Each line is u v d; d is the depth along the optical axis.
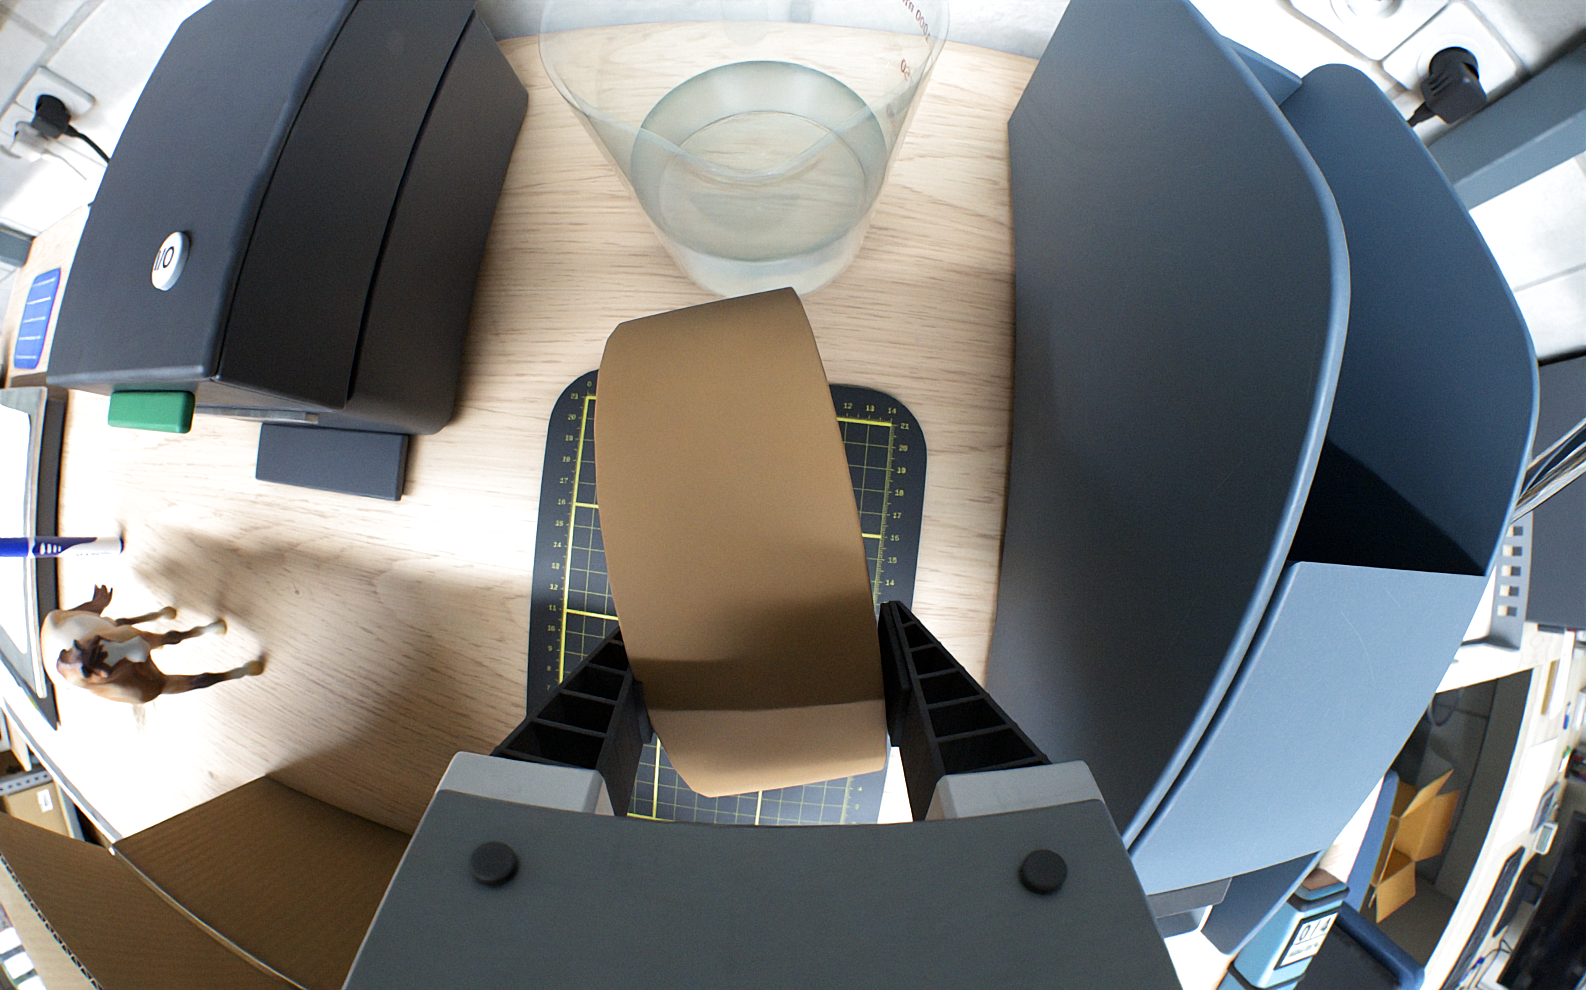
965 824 0.066
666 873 0.060
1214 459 0.108
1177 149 0.114
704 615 0.113
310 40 0.120
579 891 0.057
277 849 0.206
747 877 0.060
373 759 0.272
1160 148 0.122
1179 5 0.095
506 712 0.268
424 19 0.166
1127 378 0.151
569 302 0.275
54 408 0.286
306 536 0.279
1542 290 0.176
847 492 0.113
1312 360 0.076
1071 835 0.061
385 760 0.271
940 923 0.053
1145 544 0.136
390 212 0.193
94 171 0.286
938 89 0.270
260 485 0.283
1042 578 0.204
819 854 0.063
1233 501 0.101
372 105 0.158
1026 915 0.052
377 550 0.276
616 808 0.098
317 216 0.150
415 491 0.275
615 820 0.067
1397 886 0.620
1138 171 0.137
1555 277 0.150
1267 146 0.079
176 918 0.118
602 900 0.056
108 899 0.090
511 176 0.280
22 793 0.575
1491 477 0.080
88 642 0.142
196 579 0.284
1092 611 0.162
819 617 0.113
